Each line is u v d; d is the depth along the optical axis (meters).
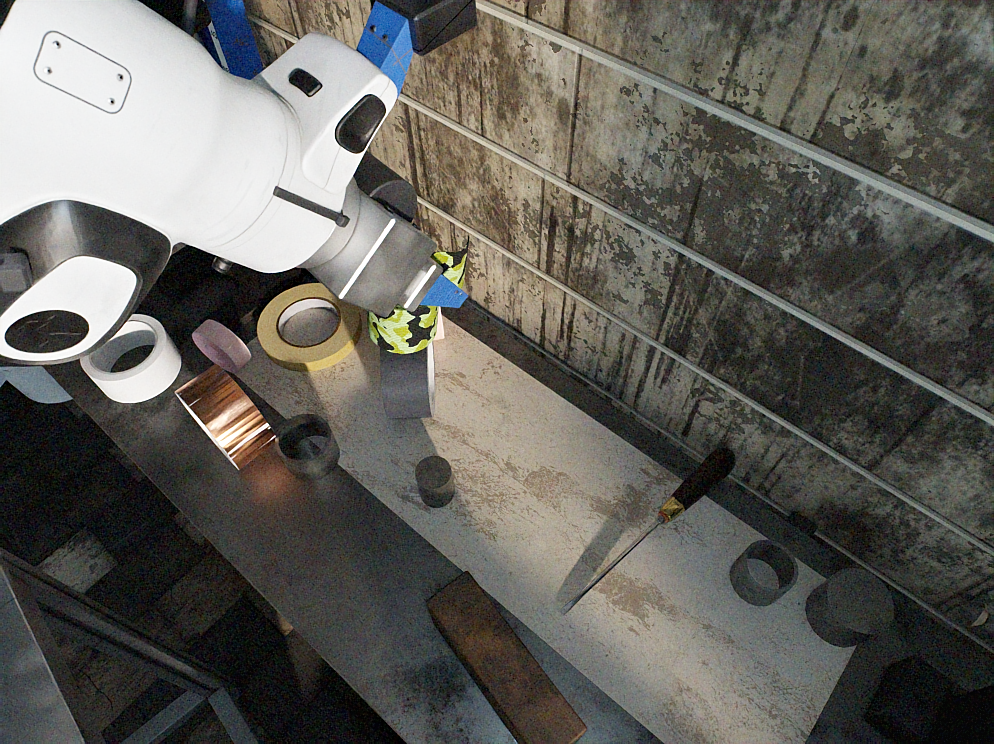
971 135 0.397
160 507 1.689
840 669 0.651
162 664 1.131
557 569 0.708
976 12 0.357
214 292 0.925
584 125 0.595
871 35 0.398
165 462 0.781
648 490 0.758
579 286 0.754
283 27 0.808
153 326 0.830
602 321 0.768
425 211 0.868
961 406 0.524
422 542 0.726
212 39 0.709
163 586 1.578
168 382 0.836
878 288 0.506
